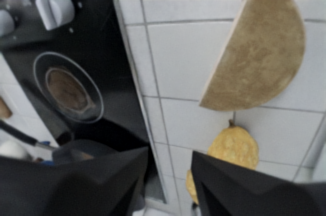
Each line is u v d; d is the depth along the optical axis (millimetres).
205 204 70
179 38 206
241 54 164
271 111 220
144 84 263
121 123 327
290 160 254
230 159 209
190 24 193
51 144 511
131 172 66
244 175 55
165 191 428
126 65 246
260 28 146
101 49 245
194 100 251
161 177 394
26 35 278
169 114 281
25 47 296
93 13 217
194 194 263
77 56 267
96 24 224
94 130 372
